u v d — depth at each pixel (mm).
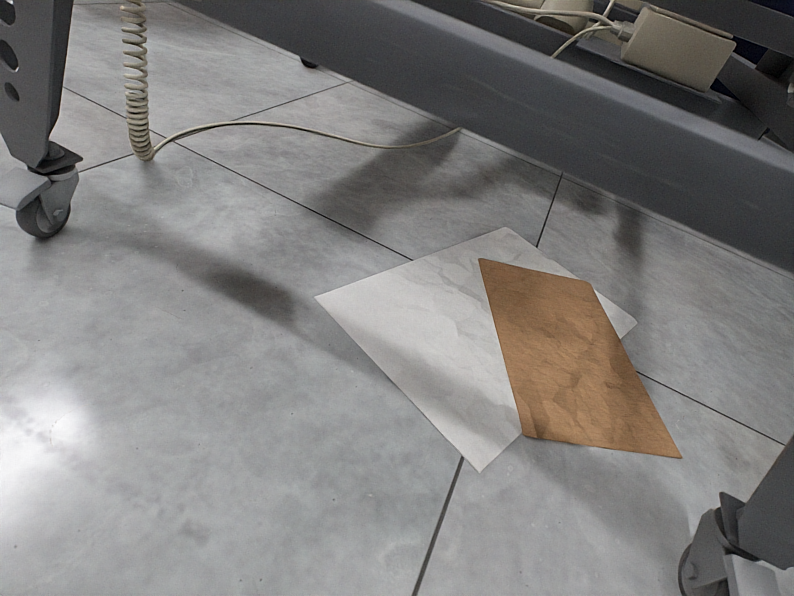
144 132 508
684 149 196
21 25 308
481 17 717
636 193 212
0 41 346
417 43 216
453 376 434
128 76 468
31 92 337
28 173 386
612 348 535
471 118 224
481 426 399
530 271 613
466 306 521
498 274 587
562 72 206
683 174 201
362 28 223
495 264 602
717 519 316
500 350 480
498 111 217
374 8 216
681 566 342
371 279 509
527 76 205
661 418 470
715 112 662
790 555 281
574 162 216
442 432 383
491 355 471
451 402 410
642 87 682
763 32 464
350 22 223
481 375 445
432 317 490
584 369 493
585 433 426
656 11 581
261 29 243
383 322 463
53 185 401
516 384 447
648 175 206
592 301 600
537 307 556
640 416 464
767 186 191
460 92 220
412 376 420
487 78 212
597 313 582
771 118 538
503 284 573
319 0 224
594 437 426
